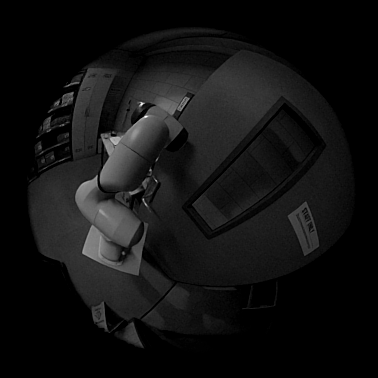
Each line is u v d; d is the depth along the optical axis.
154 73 0.732
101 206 0.180
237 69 0.154
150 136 0.180
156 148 0.205
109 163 0.164
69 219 0.651
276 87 0.118
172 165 0.464
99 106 0.794
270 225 0.273
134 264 0.389
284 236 0.241
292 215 0.217
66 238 0.481
